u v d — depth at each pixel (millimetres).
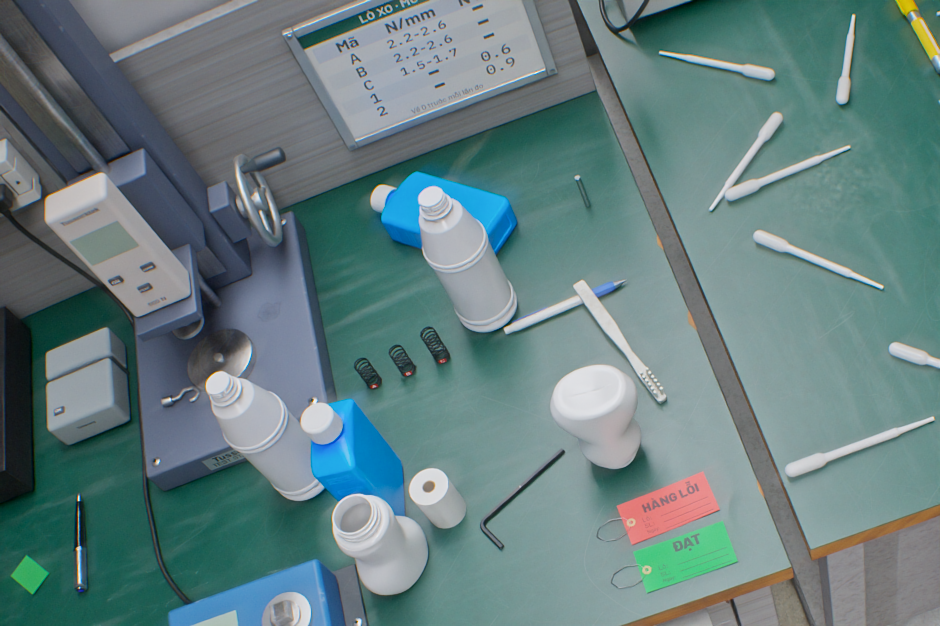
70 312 1444
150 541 1261
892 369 1135
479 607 1142
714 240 1247
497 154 1396
